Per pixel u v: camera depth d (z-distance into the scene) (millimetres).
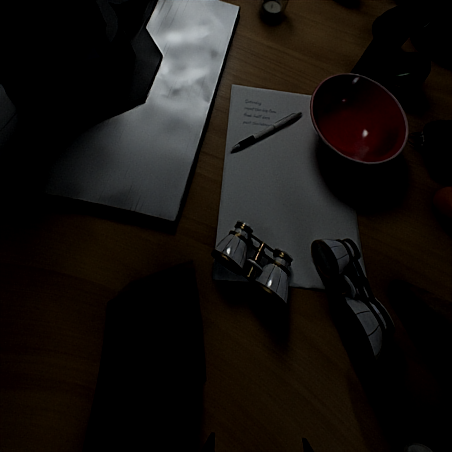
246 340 332
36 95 382
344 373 339
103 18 359
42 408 306
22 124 374
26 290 327
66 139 373
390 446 333
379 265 383
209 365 321
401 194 427
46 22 323
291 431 320
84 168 361
